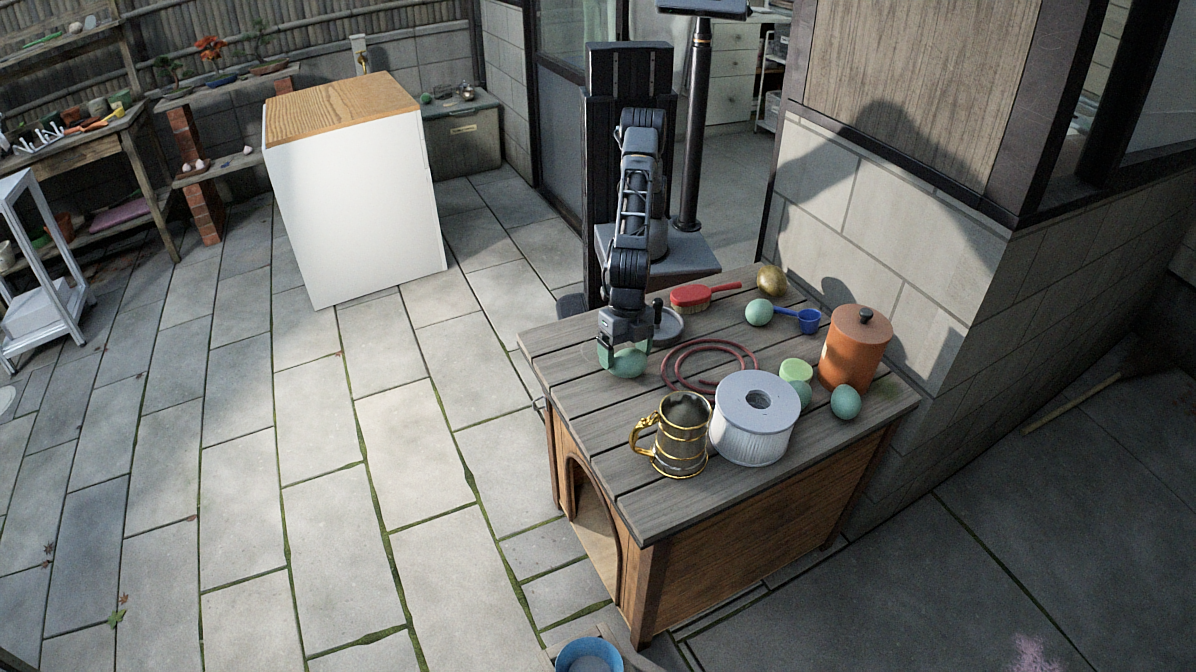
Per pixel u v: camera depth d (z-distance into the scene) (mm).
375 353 2159
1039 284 1083
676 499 926
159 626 1271
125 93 2320
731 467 974
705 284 1389
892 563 1468
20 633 1164
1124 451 1709
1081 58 656
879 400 1089
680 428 886
